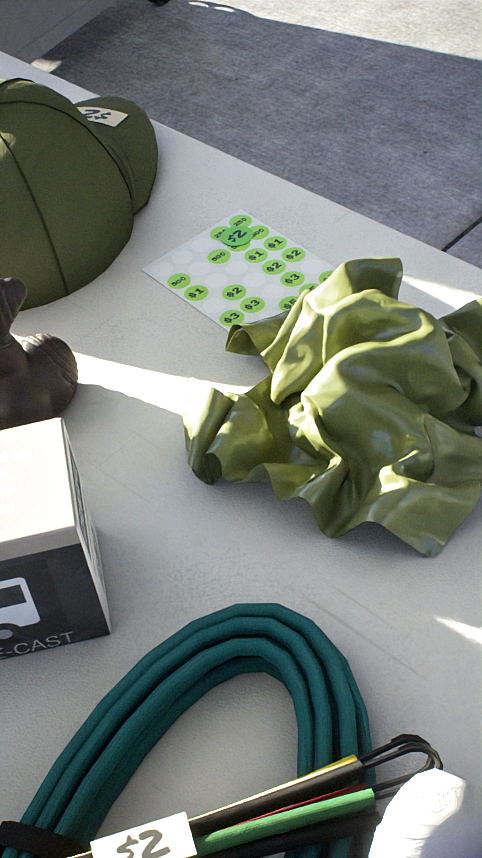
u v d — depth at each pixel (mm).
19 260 922
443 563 740
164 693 668
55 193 921
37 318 938
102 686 708
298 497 764
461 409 797
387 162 2301
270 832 591
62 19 2570
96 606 710
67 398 855
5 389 819
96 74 2638
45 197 917
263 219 991
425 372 764
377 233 962
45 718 698
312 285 927
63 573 685
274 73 2560
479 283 909
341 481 756
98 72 2643
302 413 802
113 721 660
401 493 723
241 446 780
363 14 2684
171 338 905
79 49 2719
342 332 785
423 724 668
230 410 797
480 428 811
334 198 2244
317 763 629
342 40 2619
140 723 657
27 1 2473
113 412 860
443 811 488
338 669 665
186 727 684
